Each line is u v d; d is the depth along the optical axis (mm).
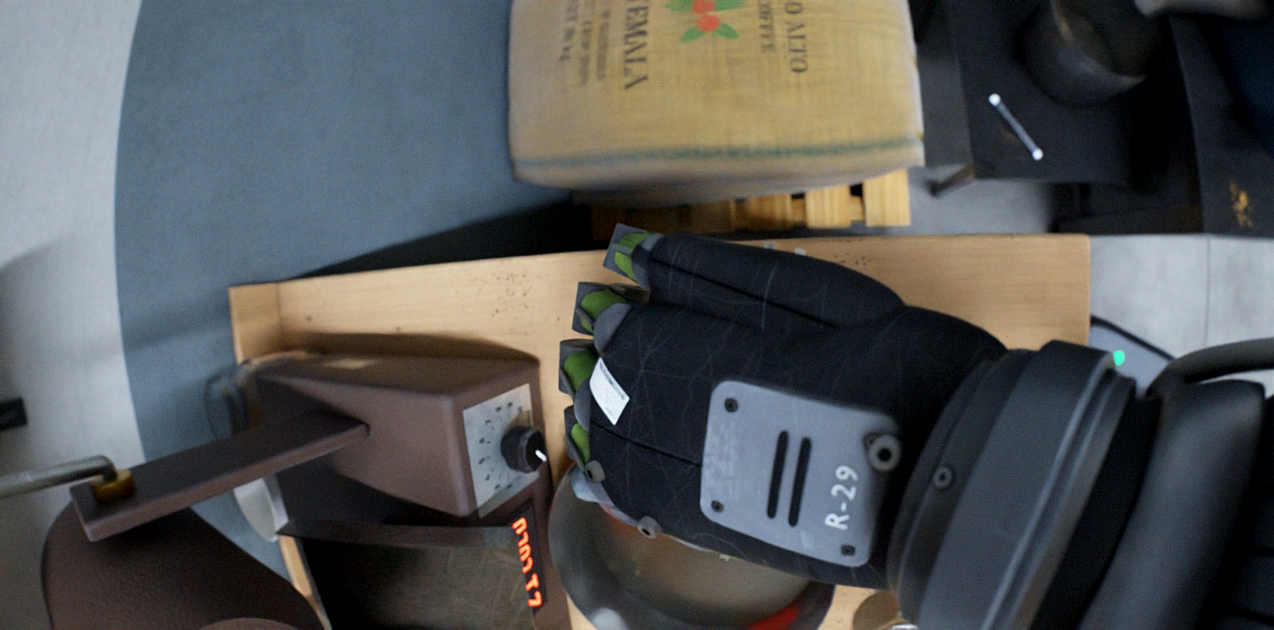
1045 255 228
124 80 284
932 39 916
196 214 387
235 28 395
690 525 117
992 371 73
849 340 95
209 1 353
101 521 121
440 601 260
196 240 389
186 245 378
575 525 336
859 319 97
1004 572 52
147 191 331
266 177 467
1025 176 592
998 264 239
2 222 181
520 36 749
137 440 317
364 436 278
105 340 293
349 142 578
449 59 747
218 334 416
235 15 390
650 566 338
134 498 146
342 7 533
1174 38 330
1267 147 276
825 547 94
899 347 89
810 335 102
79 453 254
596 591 333
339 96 554
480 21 813
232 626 135
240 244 441
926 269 256
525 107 760
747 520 105
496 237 886
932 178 966
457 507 263
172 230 362
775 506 99
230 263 430
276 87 463
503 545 237
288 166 494
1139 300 793
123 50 273
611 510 174
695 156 680
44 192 222
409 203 688
